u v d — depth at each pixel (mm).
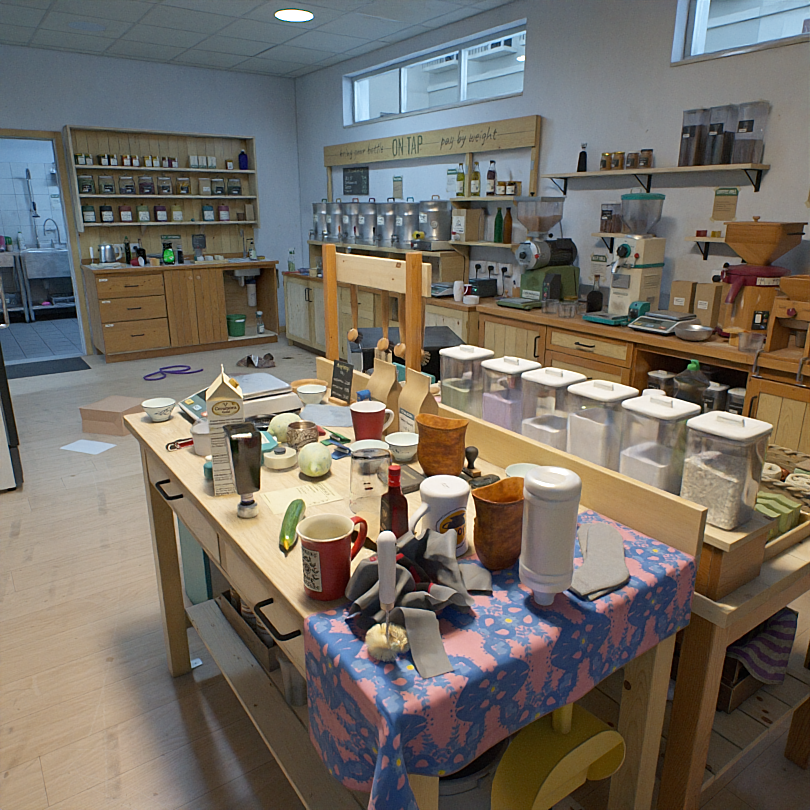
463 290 4634
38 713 1936
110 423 4269
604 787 1691
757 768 1749
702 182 3552
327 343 2211
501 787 983
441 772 831
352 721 862
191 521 1541
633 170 3676
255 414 1781
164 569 1969
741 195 3393
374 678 824
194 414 1771
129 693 2016
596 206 4147
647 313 3358
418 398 1561
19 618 2382
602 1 3865
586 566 1058
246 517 1251
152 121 6392
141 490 3452
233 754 1792
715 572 1146
